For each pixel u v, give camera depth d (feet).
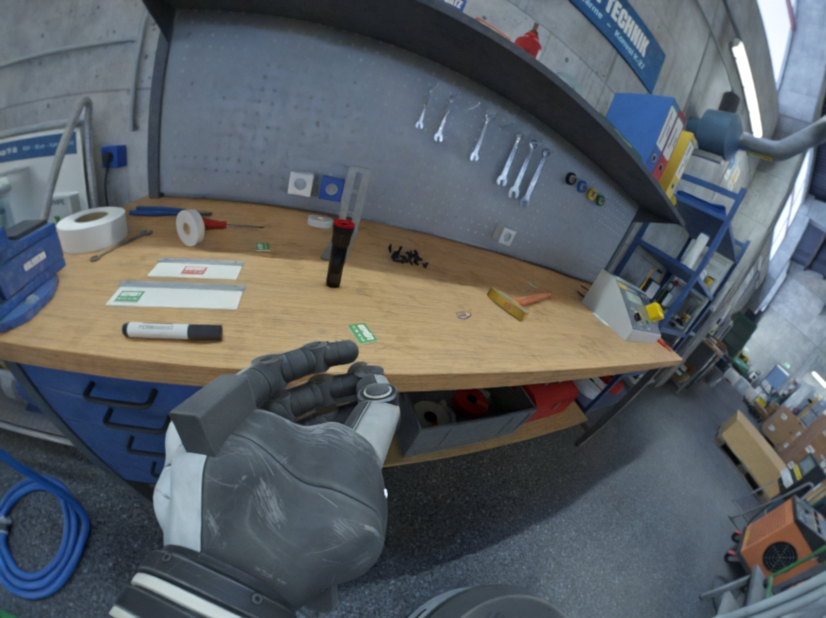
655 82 2.336
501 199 3.175
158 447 1.231
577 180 3.236
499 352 1.512
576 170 3.123
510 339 1.689
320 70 1.737
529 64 1.372
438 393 4.158
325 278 1.568
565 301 2.987
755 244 4.868
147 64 1.085
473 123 2.455
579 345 2.024
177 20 0.904
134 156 1.583
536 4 1.618
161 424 1.115
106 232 0.992
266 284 1.317
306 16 1.267
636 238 4.478
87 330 0.622
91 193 1.349
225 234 1.647
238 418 0.262
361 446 0.335
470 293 2.103
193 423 0.199
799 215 10.000
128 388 0.897
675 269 4.328
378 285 1.708
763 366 25.338
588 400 5.803
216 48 1.255
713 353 7.573
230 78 1.498
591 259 4.394
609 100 2.562
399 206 2.899
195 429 0.201
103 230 0.965
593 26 1.797
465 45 1.416
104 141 1.307
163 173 1.771
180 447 0.217
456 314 1.711
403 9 1.086
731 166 3.905
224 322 0.990
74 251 0.849
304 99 1.878
